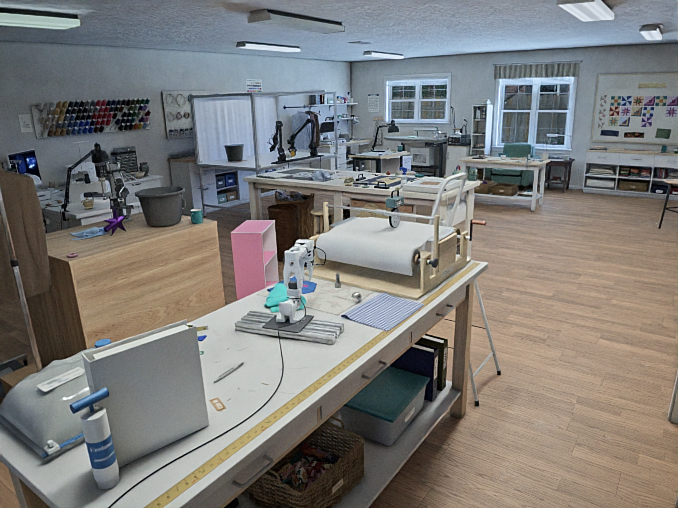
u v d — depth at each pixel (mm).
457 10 4884
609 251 5617
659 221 6874
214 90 8400
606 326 3806
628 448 2476
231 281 5002
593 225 6746
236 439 1269
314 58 10253
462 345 2641
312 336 1768
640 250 5622
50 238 3276
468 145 10112
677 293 4383
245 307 2088
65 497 1079
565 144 9368
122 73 7002
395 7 4665
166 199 3404
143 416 1189
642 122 8448
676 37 7190
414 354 2612
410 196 4399
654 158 8181
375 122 11512
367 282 2291
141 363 1158
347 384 1695
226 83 8588
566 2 4023
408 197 4486
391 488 2284
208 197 8020
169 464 1182
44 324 3227
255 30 5929
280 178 5375
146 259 3188
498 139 10064
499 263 5318
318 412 1579
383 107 11292
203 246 3562
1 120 5824
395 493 2253
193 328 1235
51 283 2990
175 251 3366
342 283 2320
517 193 7864
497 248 5839
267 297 2129
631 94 8433
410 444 2308
